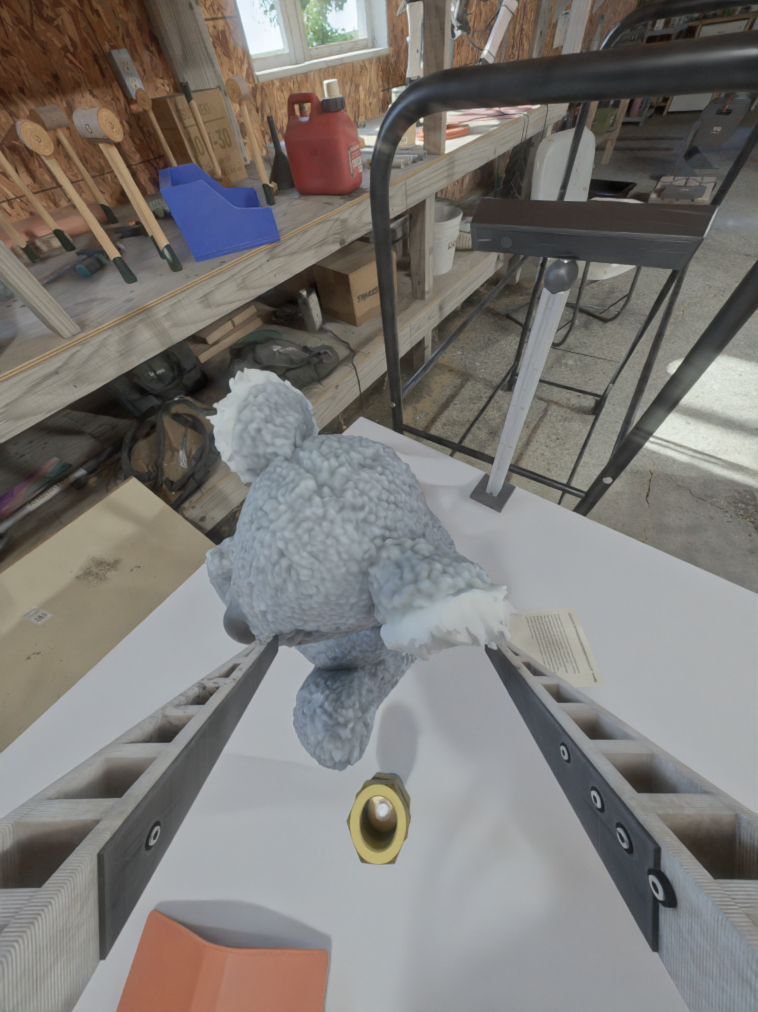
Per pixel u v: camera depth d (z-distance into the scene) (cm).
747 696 37.7
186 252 92.3
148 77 127.2
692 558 127.2
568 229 25.0
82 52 113.2
